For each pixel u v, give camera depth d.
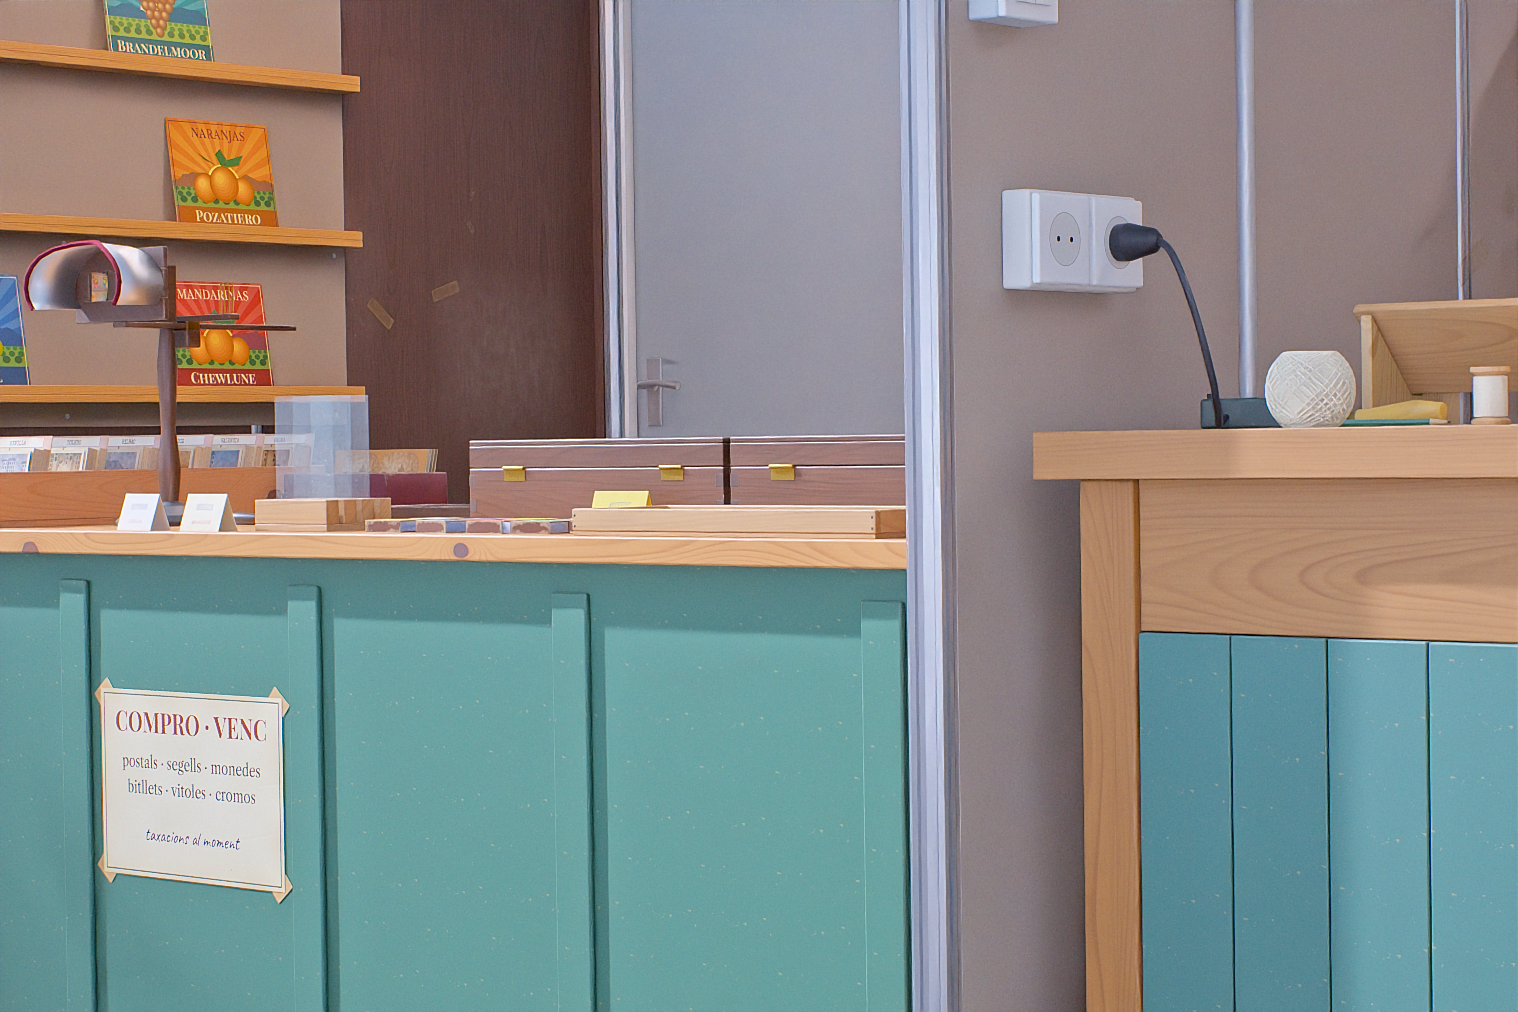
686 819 3.285
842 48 6.836
